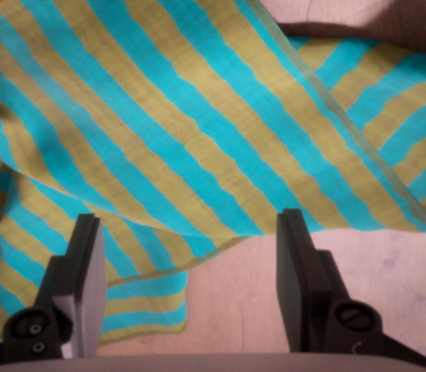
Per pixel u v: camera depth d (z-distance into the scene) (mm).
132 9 213
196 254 279
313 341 143
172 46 215
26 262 294
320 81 228
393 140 241
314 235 275
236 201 257
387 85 223
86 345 151
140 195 253
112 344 331
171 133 238
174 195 254
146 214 258
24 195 265
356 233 272
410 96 225
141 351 332
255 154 249
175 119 234
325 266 165
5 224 276
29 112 247
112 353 335
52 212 275
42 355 130
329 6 217
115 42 217
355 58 218
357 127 238
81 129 244
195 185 253
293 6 218
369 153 244
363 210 255
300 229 169
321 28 221
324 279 148
